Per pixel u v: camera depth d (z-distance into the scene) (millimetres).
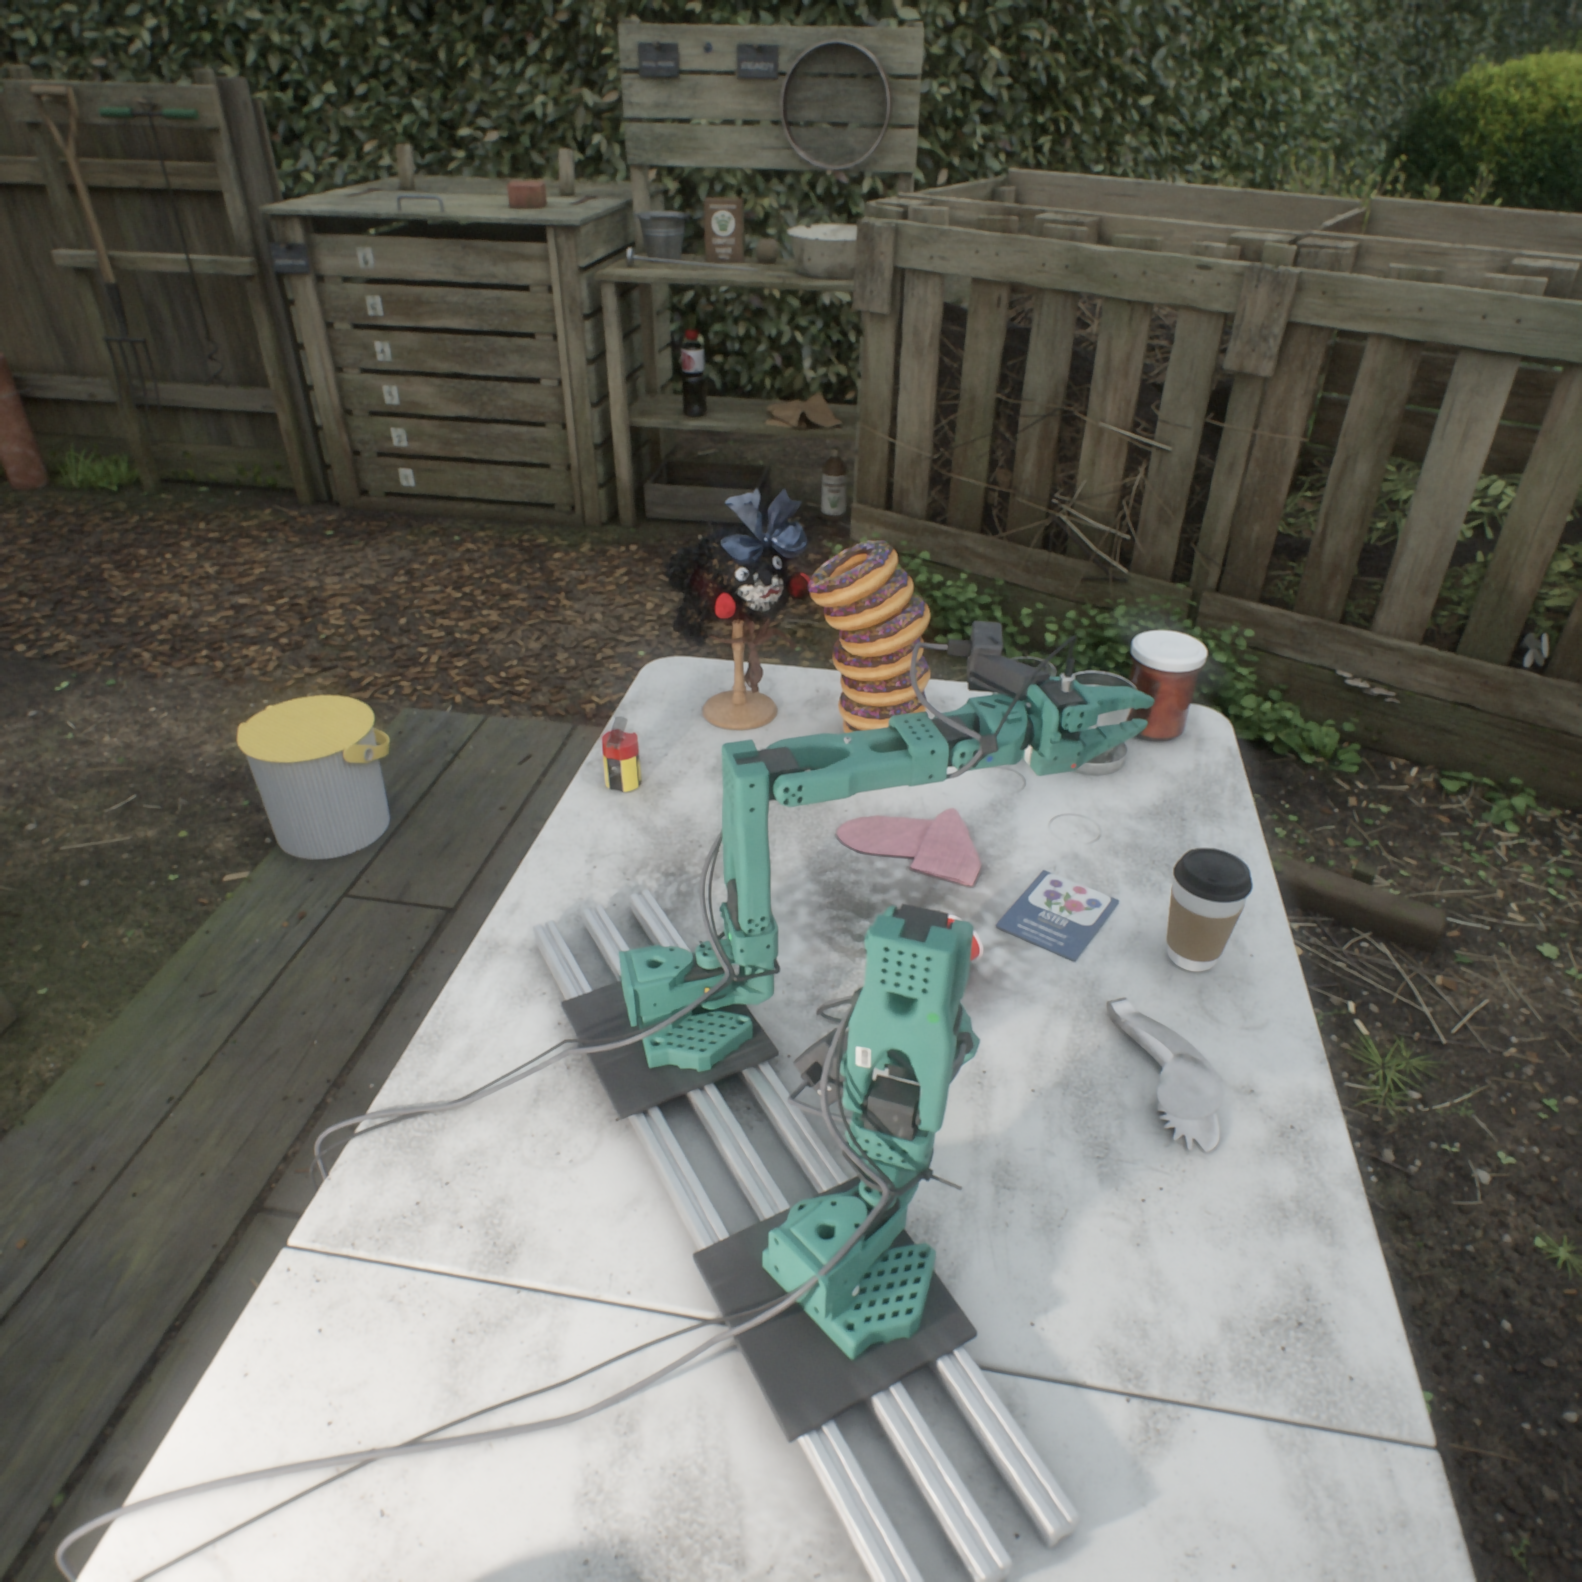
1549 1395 1444
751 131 3501
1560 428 2251
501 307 3564
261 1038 1924
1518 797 2464
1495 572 2434
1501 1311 1540
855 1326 691
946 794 1252
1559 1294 1560
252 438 4107
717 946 873
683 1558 624
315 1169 1705
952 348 2949
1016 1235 793
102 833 2406
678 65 3428
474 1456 667
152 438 4177
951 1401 697
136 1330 1493
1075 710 826
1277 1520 643
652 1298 751
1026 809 1229
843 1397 671
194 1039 1921
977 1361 719
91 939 2128
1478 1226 1648
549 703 2887
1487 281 2212
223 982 2036
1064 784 1271
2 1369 1447
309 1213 802
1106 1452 673
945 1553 627
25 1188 1673
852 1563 622
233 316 3859
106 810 2477
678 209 4593
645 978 863
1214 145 6322
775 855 1156
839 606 1233
